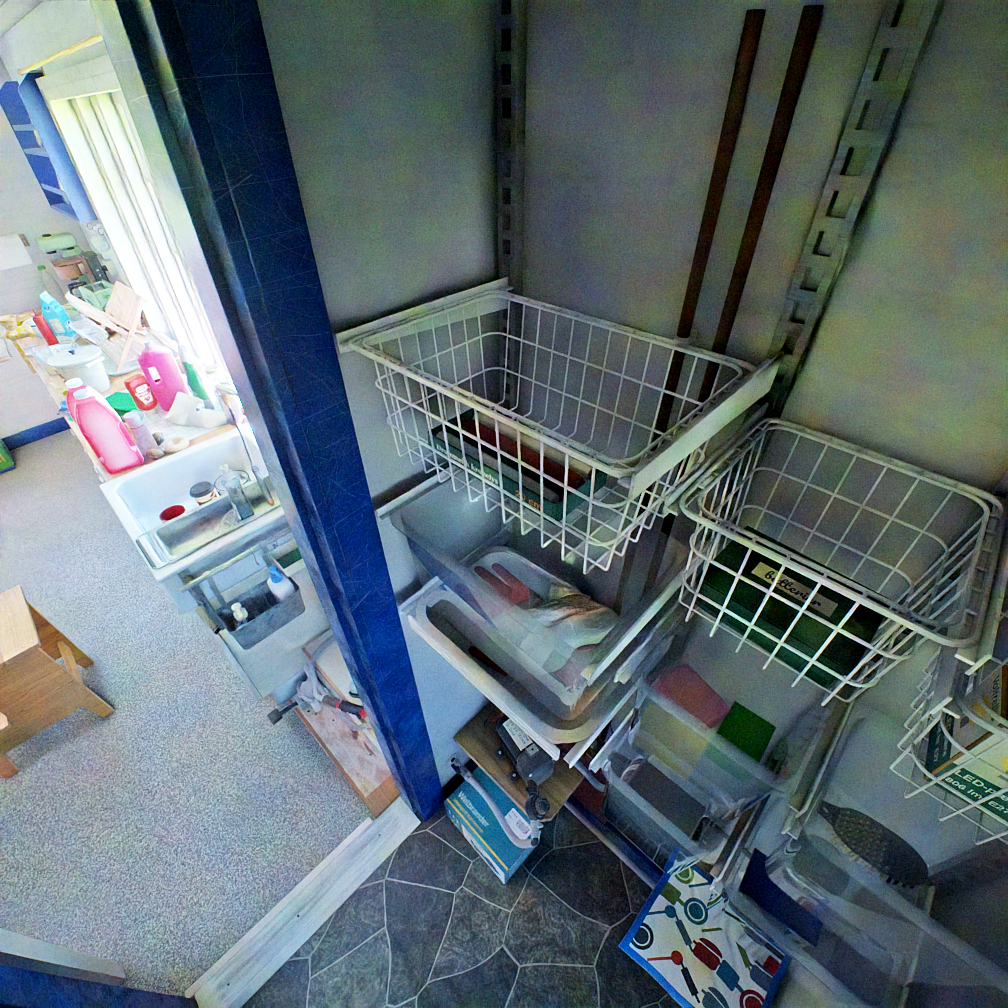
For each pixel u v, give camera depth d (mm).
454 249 668
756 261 498
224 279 508
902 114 372
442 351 666
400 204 581
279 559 1569
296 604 1584
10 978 761
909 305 428
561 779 1357
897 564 499
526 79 571
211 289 517
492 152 640
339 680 1735
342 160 511
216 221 452
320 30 442
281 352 547
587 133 554
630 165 538
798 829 528
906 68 347
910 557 529
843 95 391
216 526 1538
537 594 879
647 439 706
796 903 839
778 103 399
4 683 1563
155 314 2809
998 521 404
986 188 360
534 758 1296
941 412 449
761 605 432
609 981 1294
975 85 338
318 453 645
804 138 423
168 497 1785
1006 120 336
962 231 381
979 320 399
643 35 468
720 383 589
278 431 632
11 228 2900
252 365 571
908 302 428
